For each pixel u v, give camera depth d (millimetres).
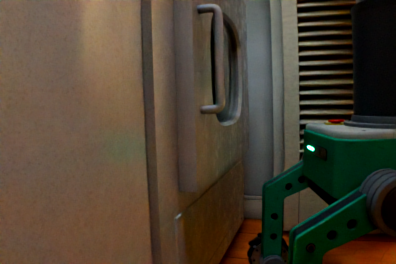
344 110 1024
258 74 1225
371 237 1024
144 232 467
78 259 323
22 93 258
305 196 1079
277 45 1144
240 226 1197
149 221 523
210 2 654
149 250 480
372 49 557
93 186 350
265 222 767
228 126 795
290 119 1070
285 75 1061
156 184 510
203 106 592
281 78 1151
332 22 1005
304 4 1026
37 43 272
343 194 514
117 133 396
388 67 539
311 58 1053
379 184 441
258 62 1221
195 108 567
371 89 567
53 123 293
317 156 610
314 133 632
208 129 639
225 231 921
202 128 604
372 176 475
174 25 562
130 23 428
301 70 1058
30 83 266
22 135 258
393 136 498
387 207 426
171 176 560
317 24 1015
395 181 425
